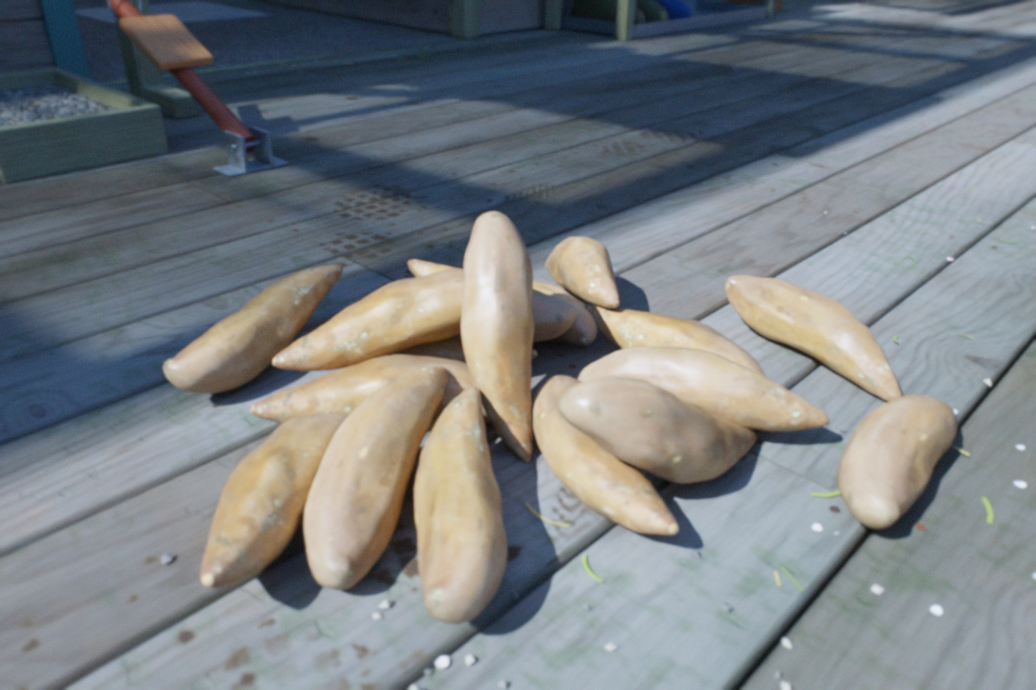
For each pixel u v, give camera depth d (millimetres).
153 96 1500
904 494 513
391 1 2592
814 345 708
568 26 2611
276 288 703
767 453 611
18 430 615
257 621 458
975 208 1127
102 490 556
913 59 2250
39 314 784
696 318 814
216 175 1183
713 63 2122
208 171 1200
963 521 547
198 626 454
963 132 1517
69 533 519
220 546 438
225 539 443
